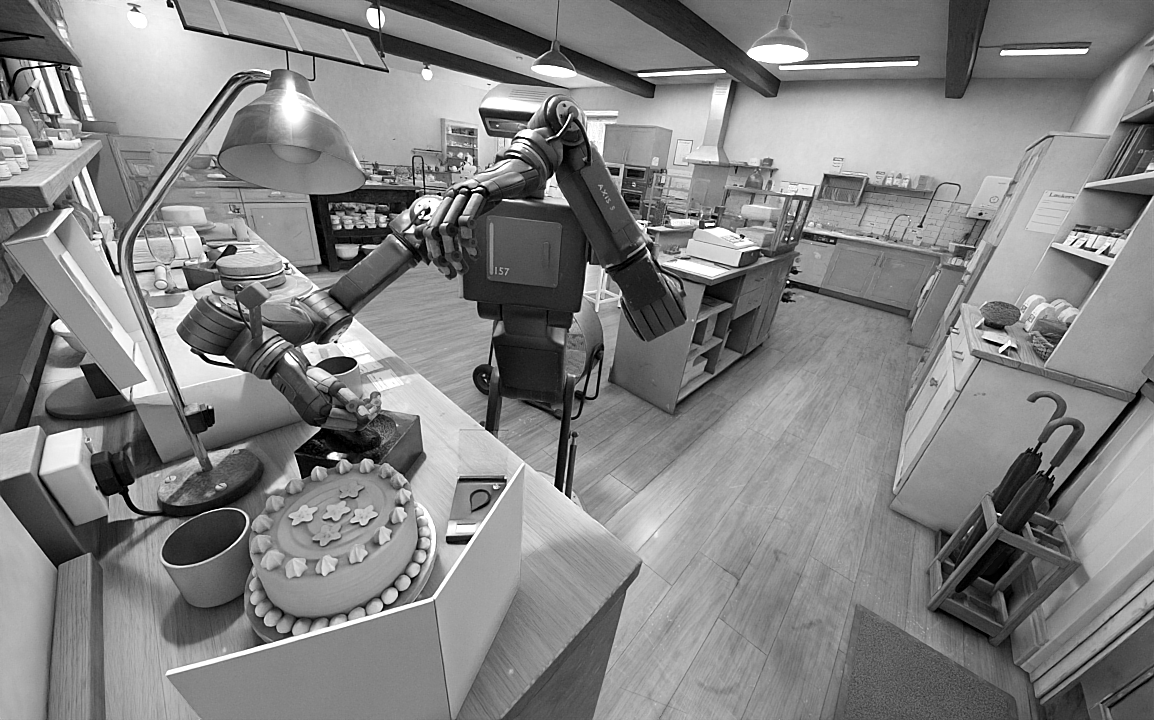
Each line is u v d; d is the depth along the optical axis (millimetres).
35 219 503
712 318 2522
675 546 1582
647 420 2378
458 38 5637
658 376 2456
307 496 425
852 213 5718
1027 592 1374
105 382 682
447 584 278
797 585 1472
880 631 1322
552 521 580
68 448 423
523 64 6828
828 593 1452
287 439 671
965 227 4925
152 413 555
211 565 391
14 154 457
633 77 6745
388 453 567
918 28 3479
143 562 448
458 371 2664
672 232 2611
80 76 4949
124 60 5578
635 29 4501
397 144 8945
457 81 9193
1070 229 1894
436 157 9727
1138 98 1647
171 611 406
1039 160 1953
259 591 378
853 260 5389
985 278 2209
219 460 573
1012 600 1430
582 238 822
